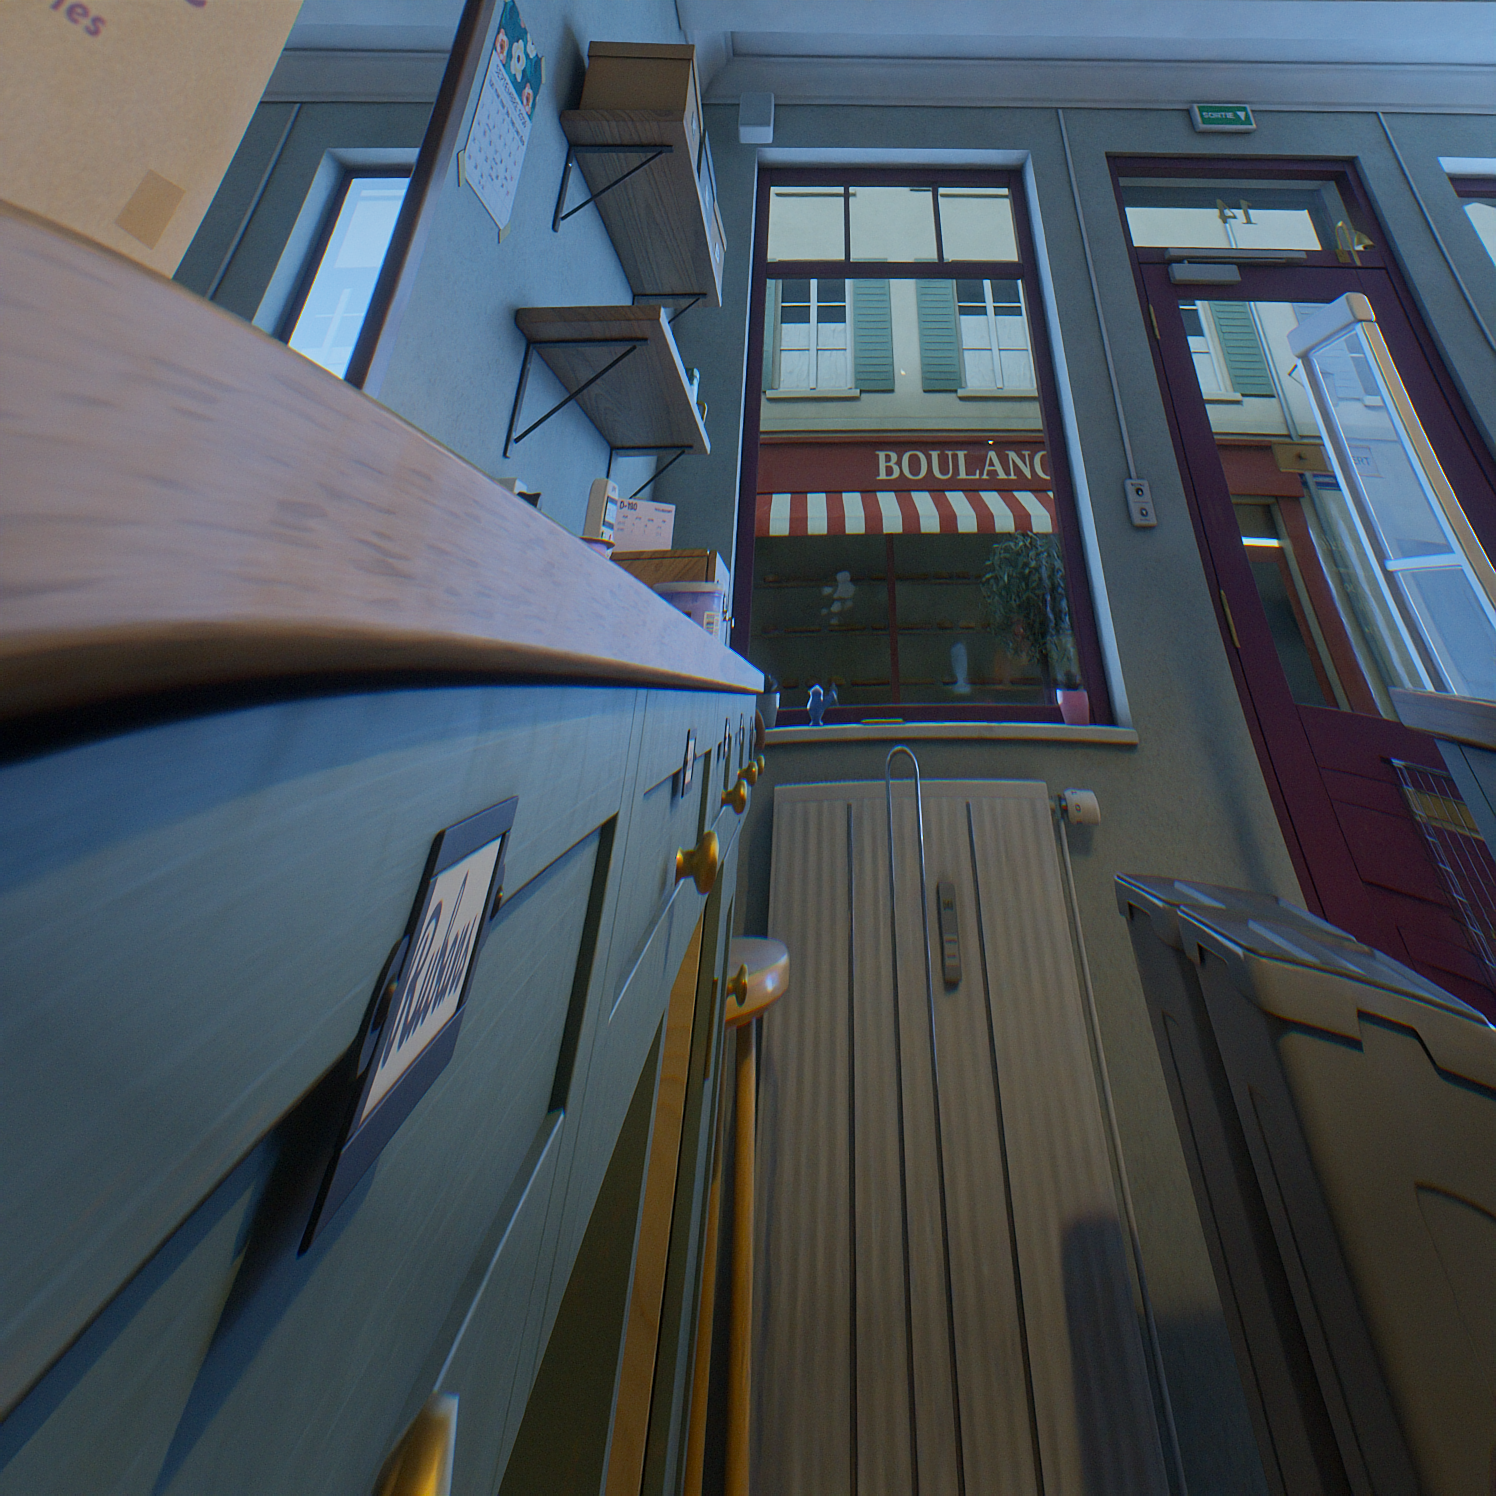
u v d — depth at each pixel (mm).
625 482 2279
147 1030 151
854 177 3552
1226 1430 2142
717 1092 1411
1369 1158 1547
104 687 116
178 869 146
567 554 261
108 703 132
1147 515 2739
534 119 1435
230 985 166
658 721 562
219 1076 170
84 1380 178
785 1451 2018
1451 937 2450
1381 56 3606
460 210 1144
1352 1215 1524
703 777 934
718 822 1085
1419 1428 1488
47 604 93
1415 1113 1579
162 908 145
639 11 2298
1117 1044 2258
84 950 135
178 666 117
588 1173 494
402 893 218
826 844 2256
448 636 180
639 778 506
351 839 190
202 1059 165
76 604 95
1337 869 2452
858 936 2201
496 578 202
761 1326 2043
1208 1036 1733
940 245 3419
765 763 2402
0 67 217
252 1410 231
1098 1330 2072
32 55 223
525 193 1399
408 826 214
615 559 1295
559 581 254
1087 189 3395
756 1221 2076
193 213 272
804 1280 2059
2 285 83
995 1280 2075
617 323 1381
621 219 1917
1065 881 2344
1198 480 2868
